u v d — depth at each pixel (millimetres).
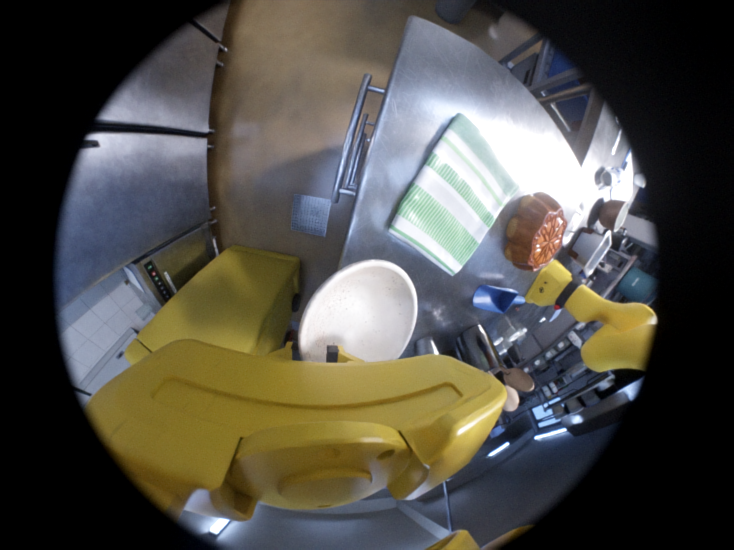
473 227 215
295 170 889
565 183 118
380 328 176
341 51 355
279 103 570
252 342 625
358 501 1104
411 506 847
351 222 241
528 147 114
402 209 207
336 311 160
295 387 54
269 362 68
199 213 777
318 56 372
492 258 258
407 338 158
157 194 376
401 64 85
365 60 400
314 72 450
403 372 78
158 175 336
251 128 653
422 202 201
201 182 683
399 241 255
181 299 602
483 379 53
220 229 1133
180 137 350
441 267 255
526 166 135
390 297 166
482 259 262
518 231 187
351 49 346
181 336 454
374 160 182
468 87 88
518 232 188
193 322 544
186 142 407
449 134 136
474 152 144
